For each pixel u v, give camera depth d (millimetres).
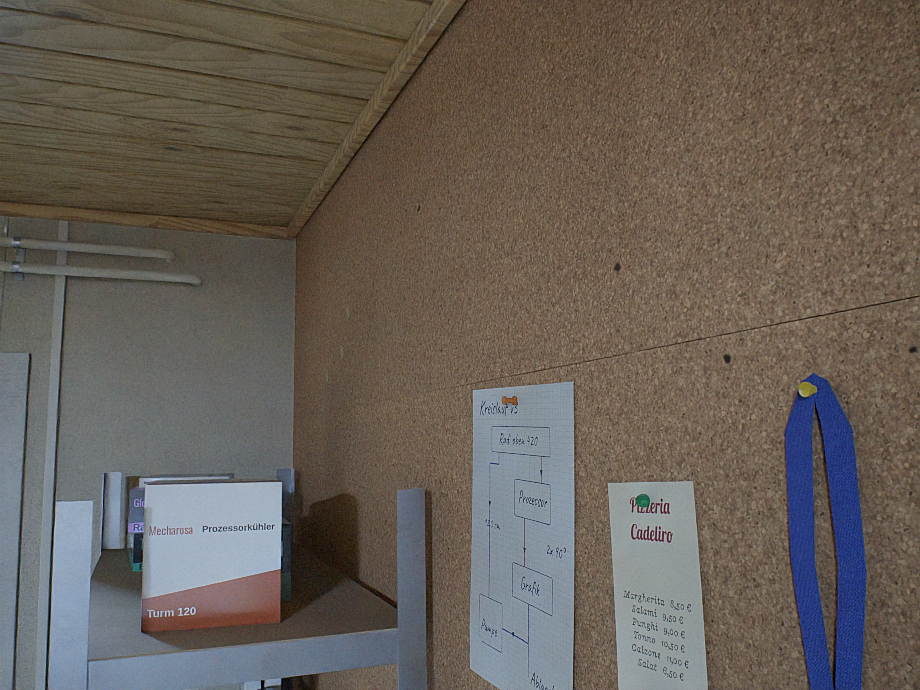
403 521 883
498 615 737
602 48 609
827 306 395
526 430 703
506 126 773
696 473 485
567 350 643
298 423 1770
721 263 472
